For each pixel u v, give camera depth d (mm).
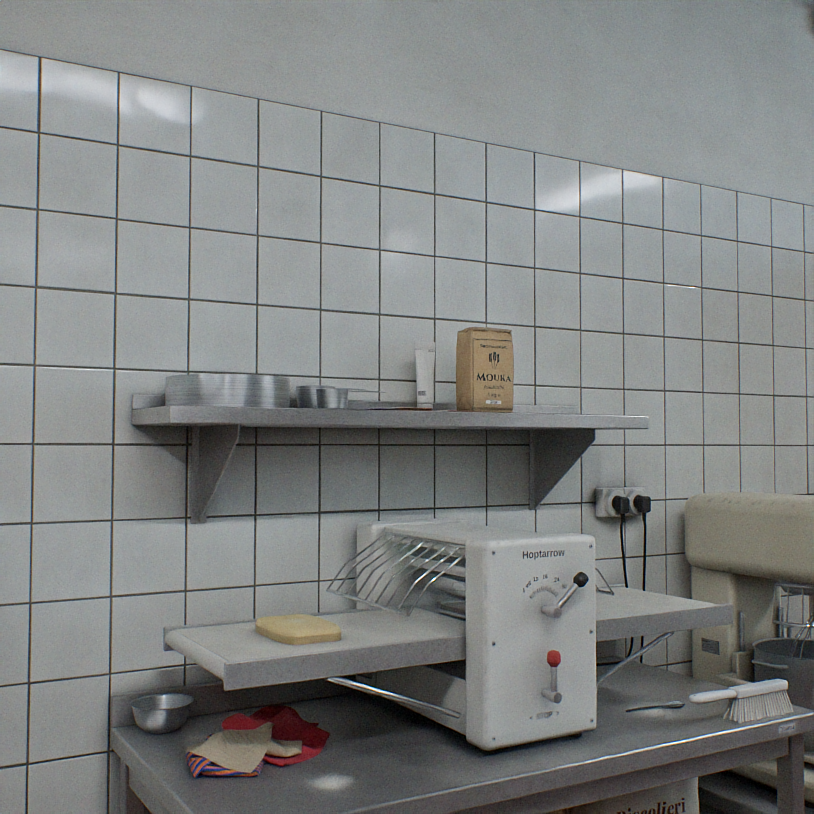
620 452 2569
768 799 2254
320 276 2144
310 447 2116
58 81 1873
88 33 1911
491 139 2399
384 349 2218
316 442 2123
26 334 1828
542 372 2446
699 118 2773
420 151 2286
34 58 1852
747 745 1882
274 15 2115
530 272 2438
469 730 1721
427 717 1866
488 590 1694
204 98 2021
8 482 1803
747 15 2892
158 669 1932
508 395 2192
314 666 1597
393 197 2244
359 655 1640
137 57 1959
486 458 2352
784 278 2926
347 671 1627
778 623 2305
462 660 1918
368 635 1765
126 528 1909
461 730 1761
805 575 2256
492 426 2045
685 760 1839
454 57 2351
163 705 1901
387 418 1917
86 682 1860
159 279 1960
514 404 2398
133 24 1957
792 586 2297
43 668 1822
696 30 2780
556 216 2487
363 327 2192
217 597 1998
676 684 2212
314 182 2143
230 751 1620
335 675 1616
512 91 2437
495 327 2378
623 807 2042
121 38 1944
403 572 2090
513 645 1715
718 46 2824
